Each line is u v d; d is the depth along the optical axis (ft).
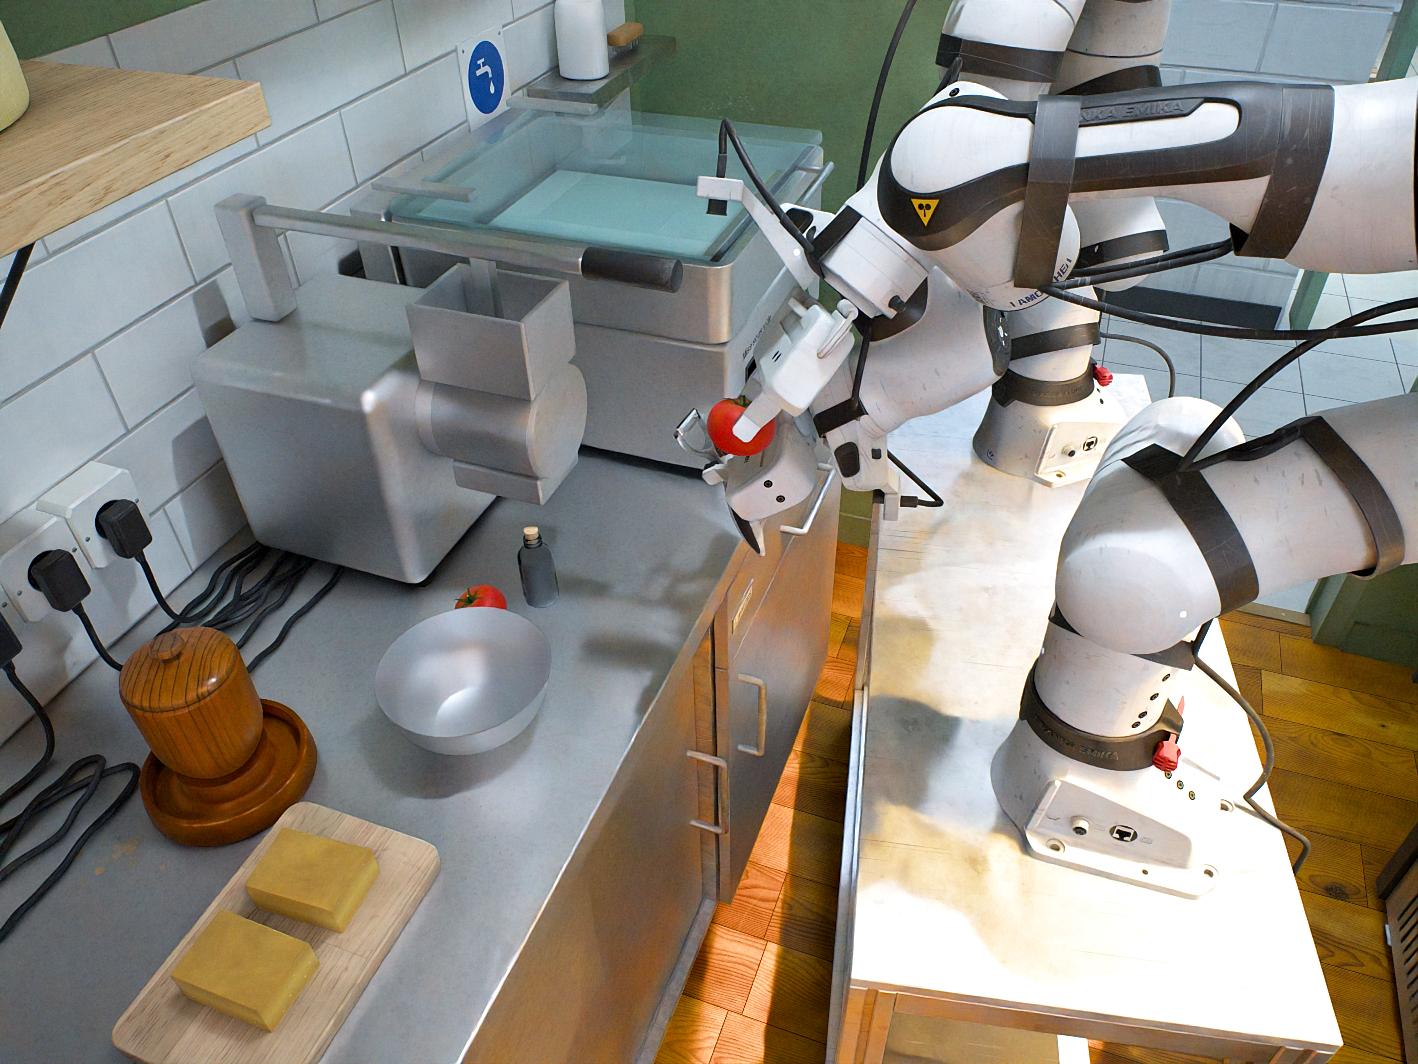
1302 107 1.848
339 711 3.422
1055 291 2.348
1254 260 10.907
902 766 3.310
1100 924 2.876
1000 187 2.089
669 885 4.750
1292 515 2.155
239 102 2.219
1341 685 7.308
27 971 2.730
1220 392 10.325
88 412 3.373
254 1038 2.530
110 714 3.425
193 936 2.742
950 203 2.135
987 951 2.822
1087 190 2.034
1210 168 1.902
